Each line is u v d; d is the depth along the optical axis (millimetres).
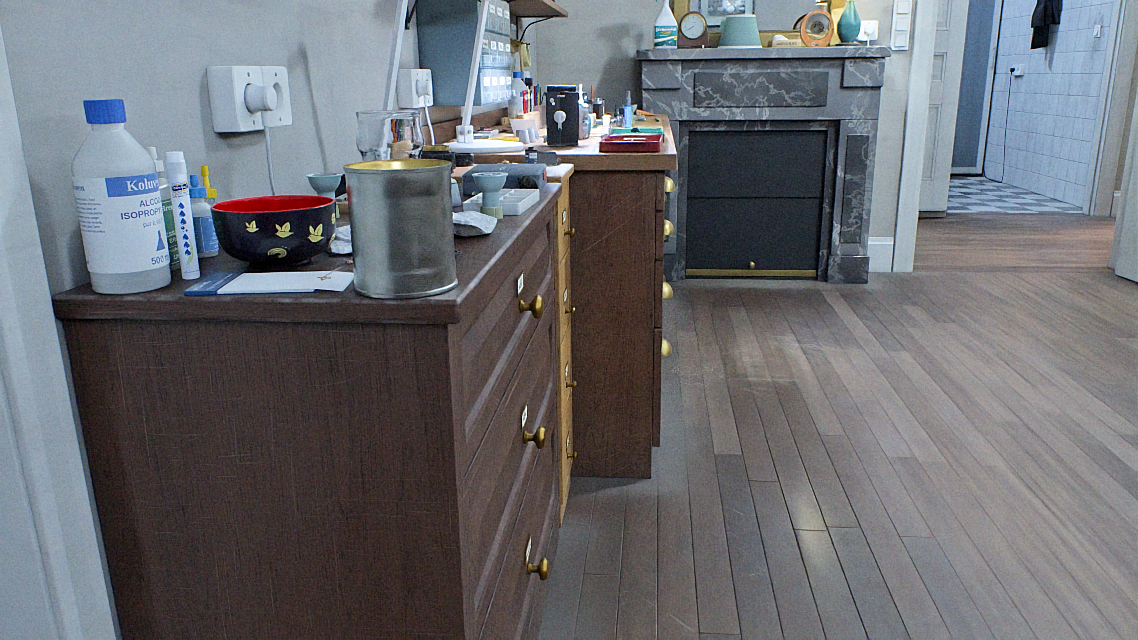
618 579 1660
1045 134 6629
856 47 3635
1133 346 3008
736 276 4068
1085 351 2962
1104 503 1922
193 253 859
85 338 830
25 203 755
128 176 783
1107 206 5647
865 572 1671
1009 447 2216
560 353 1733
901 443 2249
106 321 823
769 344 3084
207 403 837
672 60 3749
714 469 2116
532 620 1389
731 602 1583
